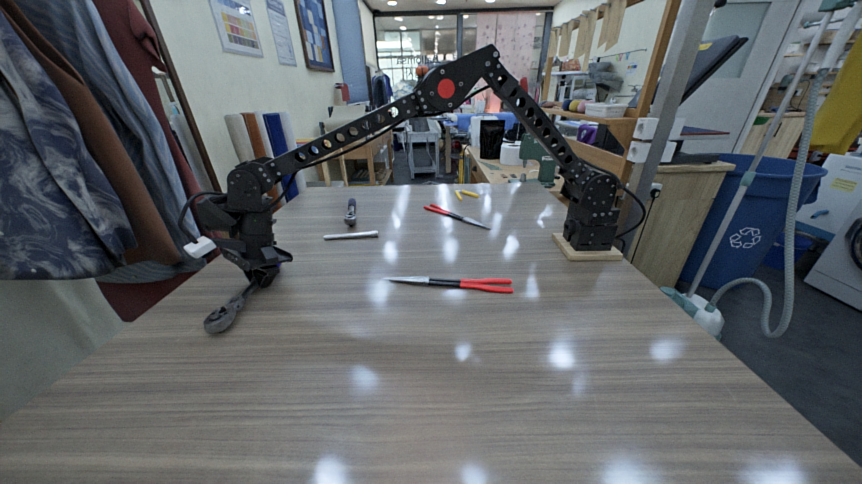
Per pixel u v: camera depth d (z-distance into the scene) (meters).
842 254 1.766
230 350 0.475
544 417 0.366
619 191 1.337
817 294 1.858
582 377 0.415
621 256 0.683
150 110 0.637
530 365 0.435
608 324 0.505
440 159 5.735
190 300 0.594
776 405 0.372
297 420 0.370
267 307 0.568
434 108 0.510
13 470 0.328
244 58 1.840
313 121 2.888
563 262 0.686
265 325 0.524
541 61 6.316
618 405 0.377
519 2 5.548
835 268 1.798
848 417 1.179
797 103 3.548
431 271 0.666
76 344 0.950
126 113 0.620
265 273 0.600
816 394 1.269
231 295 0.605
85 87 0.540
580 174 0.627
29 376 0.839
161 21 1.277
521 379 0.414
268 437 0.353
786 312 1.129
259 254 0.584
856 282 1.709
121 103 0.612
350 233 0.824
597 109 1.287
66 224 0.571
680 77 1.034
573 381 0.409
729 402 0.377
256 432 0.358
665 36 1.059
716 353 0.445
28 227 0.581
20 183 0.538
